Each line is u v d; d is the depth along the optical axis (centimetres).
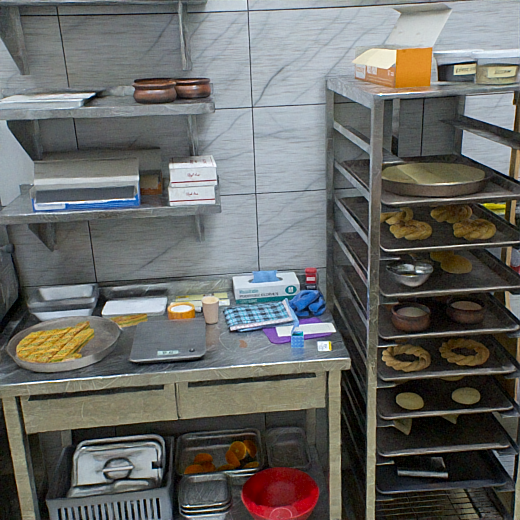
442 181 181.7
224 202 236.6
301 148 232.6
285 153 232.7
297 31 219.7
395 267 192.7
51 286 233.7
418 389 209.7
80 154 224.0
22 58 214.8
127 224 236.1
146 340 202.2
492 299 208.6
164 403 194.6
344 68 225.0
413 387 210.9
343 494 244.1
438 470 208.1
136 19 214.2
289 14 217.8
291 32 219.6
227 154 231.0
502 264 199.8
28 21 211.9
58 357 193.8
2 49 213.9
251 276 241.1
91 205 205.1
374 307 178.3
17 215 201.6
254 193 236.7
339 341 202.1
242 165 232.8
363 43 222.9
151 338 203.4
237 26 217.5
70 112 190.1
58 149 225.5
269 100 226.2
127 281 243.3
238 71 222.2
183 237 239.6
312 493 227.1
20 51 213.3
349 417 242.1
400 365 193.1
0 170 226.2
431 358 201.9
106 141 225.9
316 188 237.9
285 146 231.9
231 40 218.8
